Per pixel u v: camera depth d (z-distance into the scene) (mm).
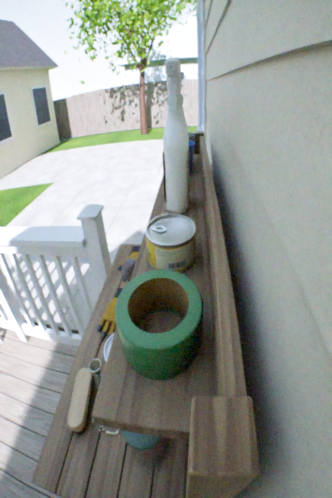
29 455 1036
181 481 416
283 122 154
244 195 307
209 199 389
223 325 192
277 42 139
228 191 438
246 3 216
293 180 140
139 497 392
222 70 444
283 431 130
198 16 1651
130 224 3152
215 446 112
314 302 107
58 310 1441
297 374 125
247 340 270
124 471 436
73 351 1655
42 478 402
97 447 485
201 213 486
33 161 7469
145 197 3827
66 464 437
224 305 210
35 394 1357
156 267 347
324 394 93
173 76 377
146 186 4219
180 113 423
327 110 94
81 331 1509
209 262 333
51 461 437
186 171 453
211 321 272
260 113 212
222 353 172
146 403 200
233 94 357
